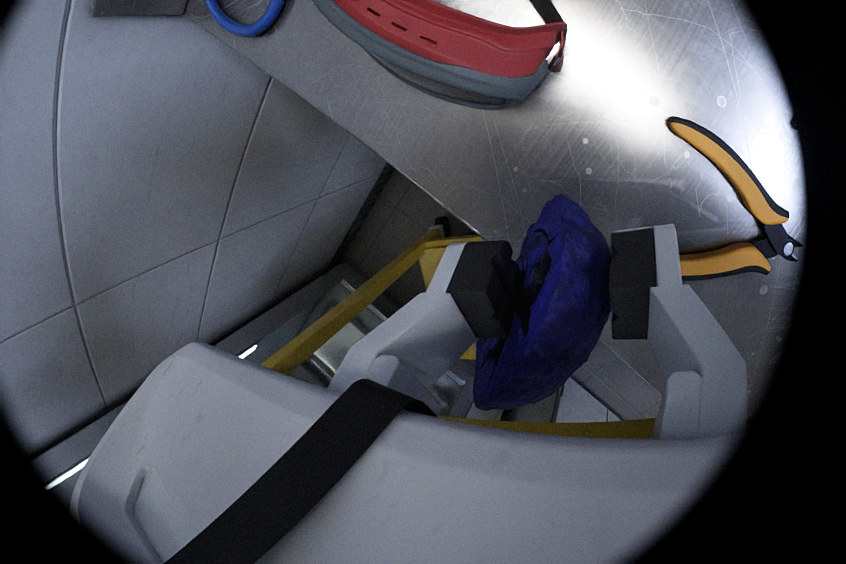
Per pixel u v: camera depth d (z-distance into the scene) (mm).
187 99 386
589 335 66
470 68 129
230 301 861
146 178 408
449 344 83
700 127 127
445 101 202
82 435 520
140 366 664
